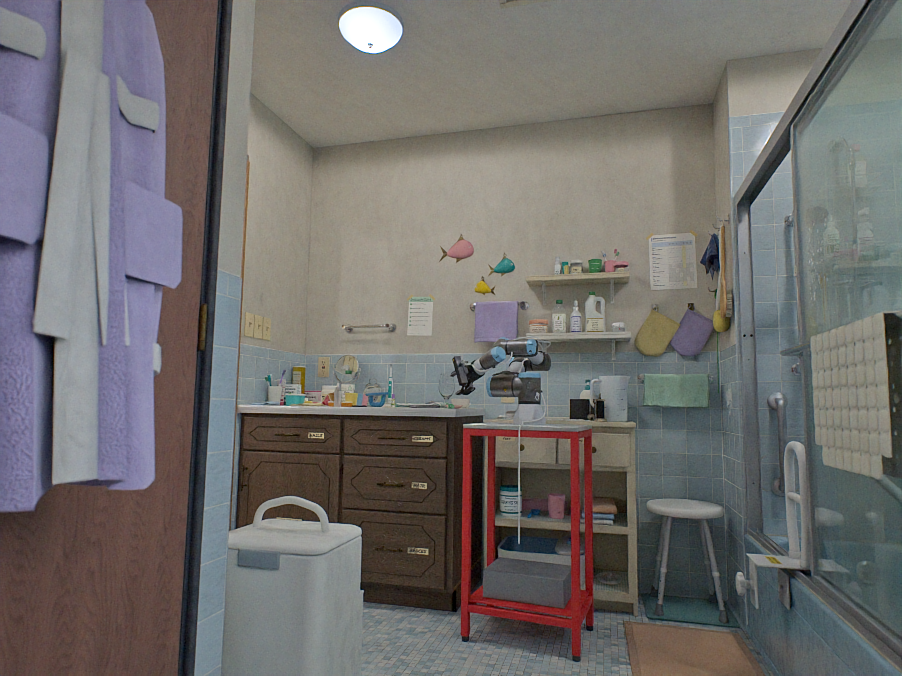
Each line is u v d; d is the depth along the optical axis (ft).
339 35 7.942
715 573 7.939
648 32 7.780
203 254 3.837
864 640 4.145
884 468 3.658
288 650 4.077
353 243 11.005
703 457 9.024
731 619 7.916
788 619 5.763
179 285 3.611
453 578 7.984
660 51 8.190
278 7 7.397
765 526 7.617
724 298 8.087
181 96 3.649
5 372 1.954
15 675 2.586
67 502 2.845
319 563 4.132
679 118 9.666
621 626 7.666
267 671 4.102
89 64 2.298
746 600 7.591
